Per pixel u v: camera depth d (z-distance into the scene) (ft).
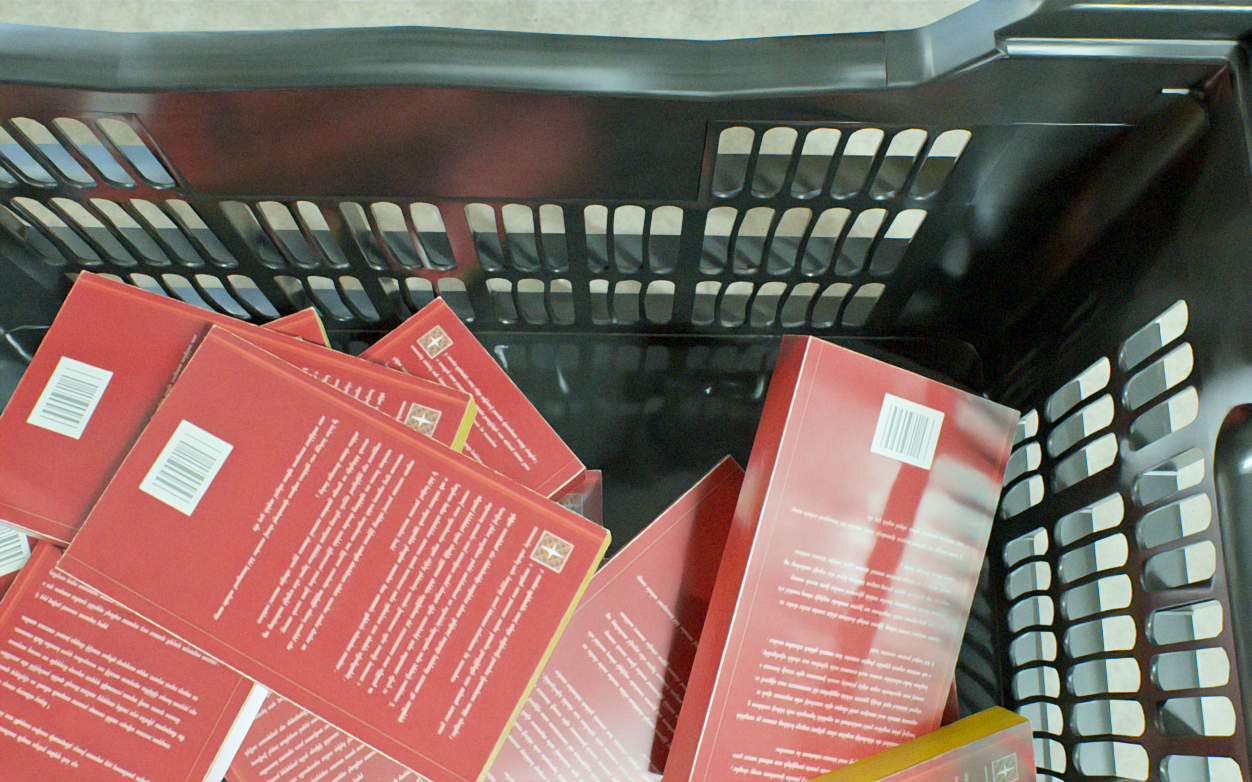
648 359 2.013
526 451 1.792
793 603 1.487
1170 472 1.442
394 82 1.273
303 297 2.032
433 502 1.488
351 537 1.477
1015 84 1.258
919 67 1.268
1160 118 1.309
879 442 1.525
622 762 1.533
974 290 1.820
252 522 1.484
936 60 1.258
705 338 2.024
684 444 1.975
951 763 1.536
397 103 1.309
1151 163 1.372
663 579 1.601
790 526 1.478
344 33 1.290
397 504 1.488
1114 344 1.481
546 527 1.477
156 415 1.524
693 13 2.274
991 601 1.909
